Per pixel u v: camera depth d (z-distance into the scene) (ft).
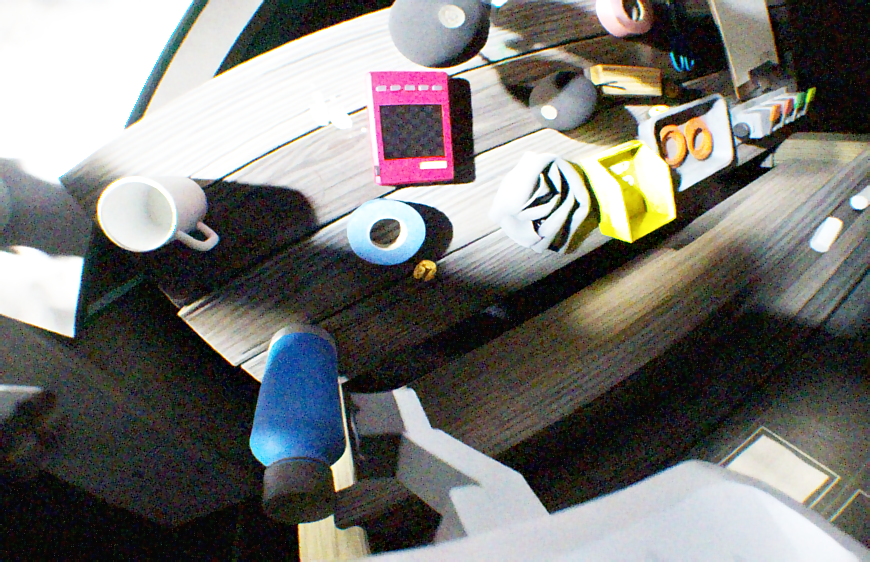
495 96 1.312
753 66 1.667
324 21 2.812
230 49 1.963
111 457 2.201
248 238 1.234
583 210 1.555
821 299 1.022
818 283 1.150
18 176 0.997
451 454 0.190
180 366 3.086
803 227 1.025
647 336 0.972
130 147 0.927
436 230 1.489
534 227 1.576
